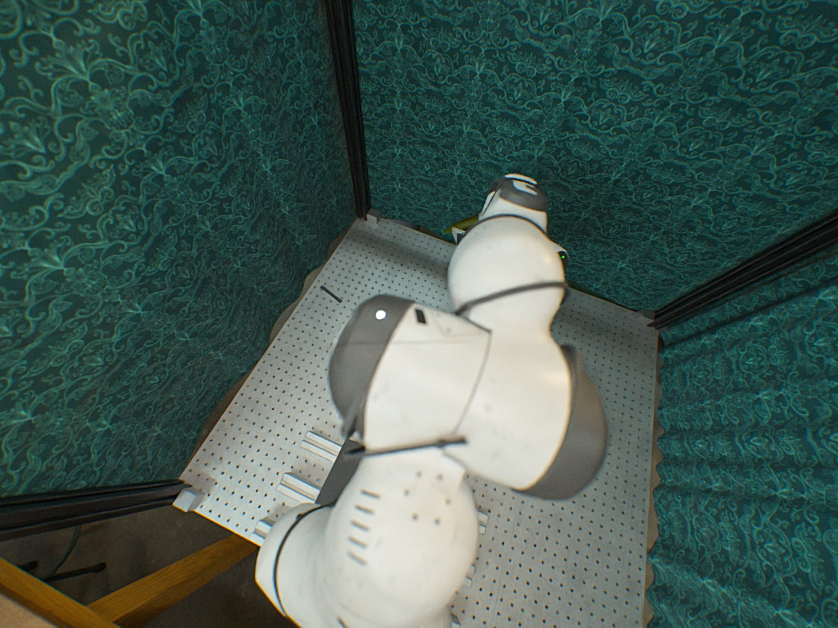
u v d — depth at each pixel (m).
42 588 0.586
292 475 0.716
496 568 0.697
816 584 0.460
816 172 0.552
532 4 0.521
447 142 0.787
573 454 0.185
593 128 0.642
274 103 0.591
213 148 0.507
